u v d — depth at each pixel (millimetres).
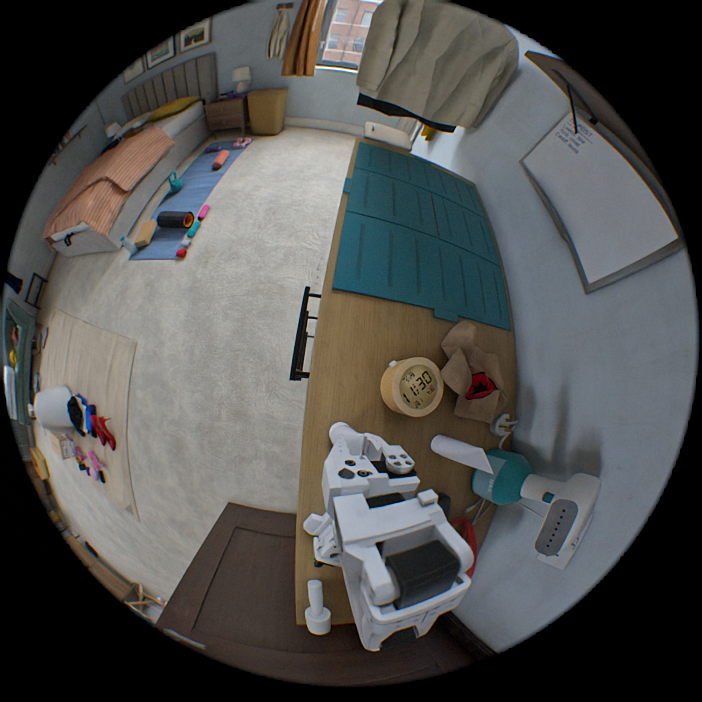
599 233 155
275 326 1146
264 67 721
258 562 457
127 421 774
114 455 653
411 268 375
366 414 304
